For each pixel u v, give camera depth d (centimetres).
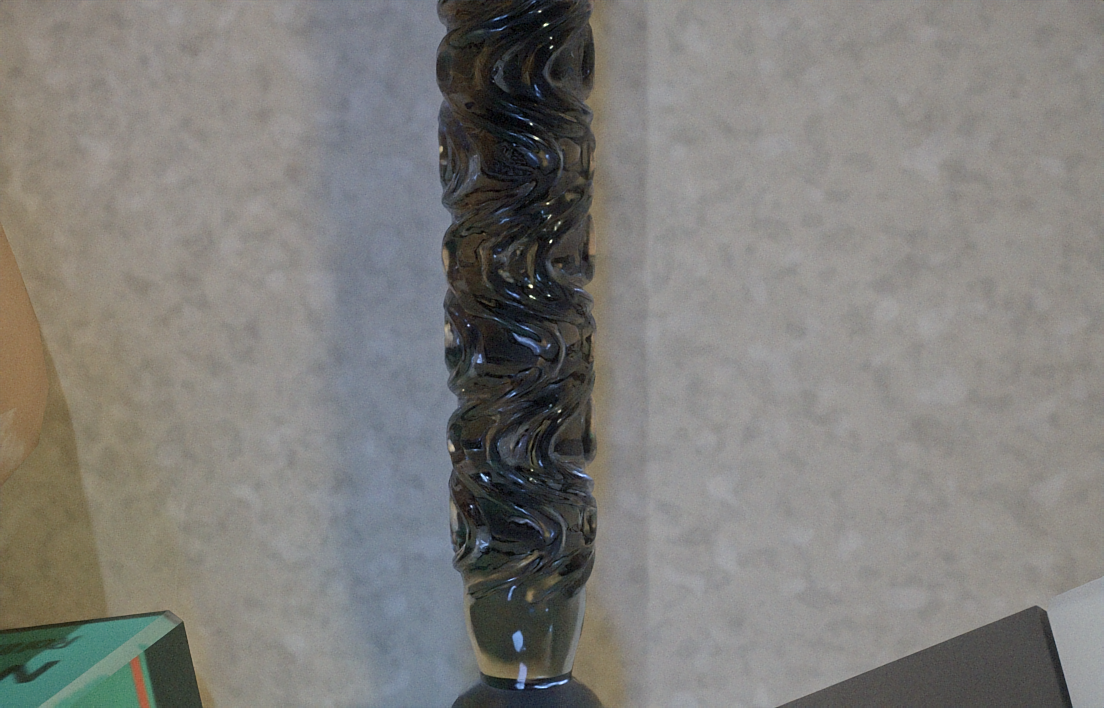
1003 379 20.2
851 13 20.0
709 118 20.4
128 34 21.4
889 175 20.1
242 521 22.0
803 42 20.1
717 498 21.0
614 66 20.5
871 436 20.6
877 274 20.3
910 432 20.5
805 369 20.6
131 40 21.4
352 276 21.4
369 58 21.0
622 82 20.5
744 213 20.5
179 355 21.9
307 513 21.8
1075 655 5.5
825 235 20.3
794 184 20.3
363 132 21.1
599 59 20.5
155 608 22.4
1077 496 20.3
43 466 22.4
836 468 20.7
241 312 21.6
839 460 20.7
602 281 20.9
